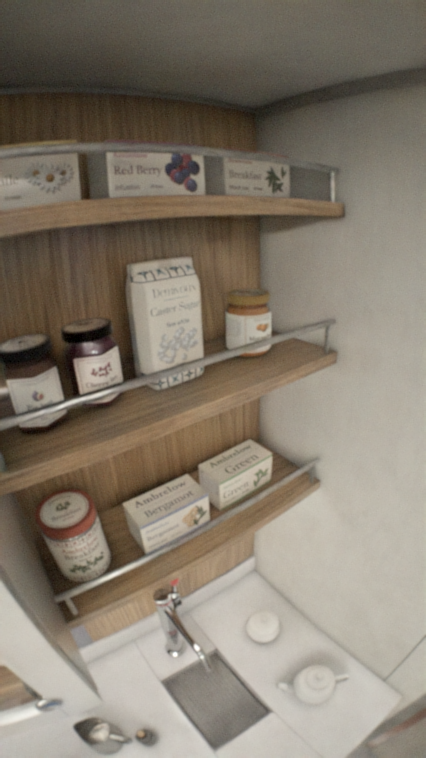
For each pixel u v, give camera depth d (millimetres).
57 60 297
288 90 452
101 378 412
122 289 527
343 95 408
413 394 473
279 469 724
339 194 484
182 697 650
